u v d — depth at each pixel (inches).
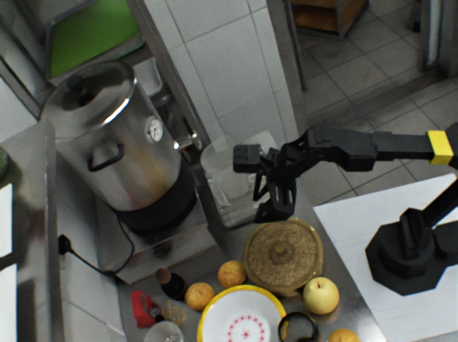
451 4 78.13
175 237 41.01
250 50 69.85
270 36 69.08
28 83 44.82
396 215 43.51
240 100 76.93
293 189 30.13
